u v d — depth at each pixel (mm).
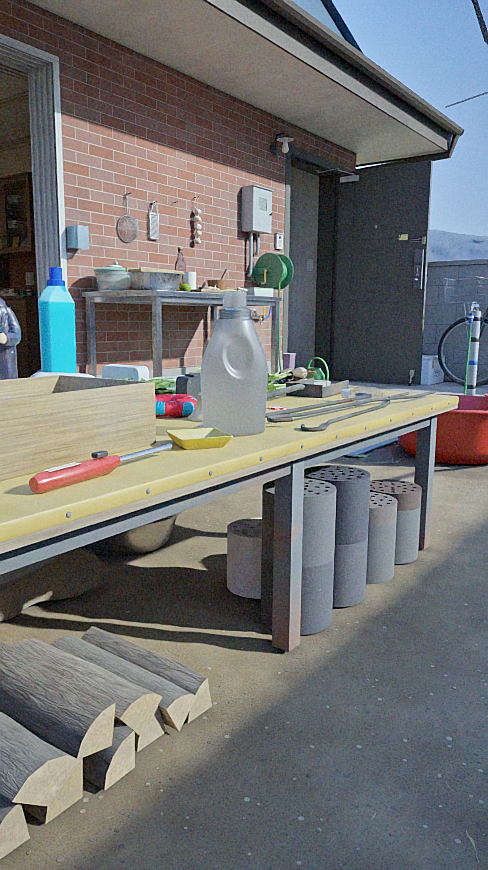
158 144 4379
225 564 1645
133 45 4044
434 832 795
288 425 1222
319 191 6561
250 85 4720
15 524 643
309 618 1272
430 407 1556
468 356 4662
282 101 5060
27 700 902
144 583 1527
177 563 1654
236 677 1132
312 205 6735
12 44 3446
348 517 1369
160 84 4334
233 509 2127
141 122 4235
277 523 1185
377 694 1086
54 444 852
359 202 6272
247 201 5141
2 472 787
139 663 1082
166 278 3715
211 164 4836
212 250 4952
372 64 4723
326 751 938
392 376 6323
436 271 6531
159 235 4479
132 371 1748
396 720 1011
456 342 6506
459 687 1110
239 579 1449
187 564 1649
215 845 771
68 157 3808
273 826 802
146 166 4312
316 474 1408
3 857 751
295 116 5431
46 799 780
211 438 982
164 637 1272
